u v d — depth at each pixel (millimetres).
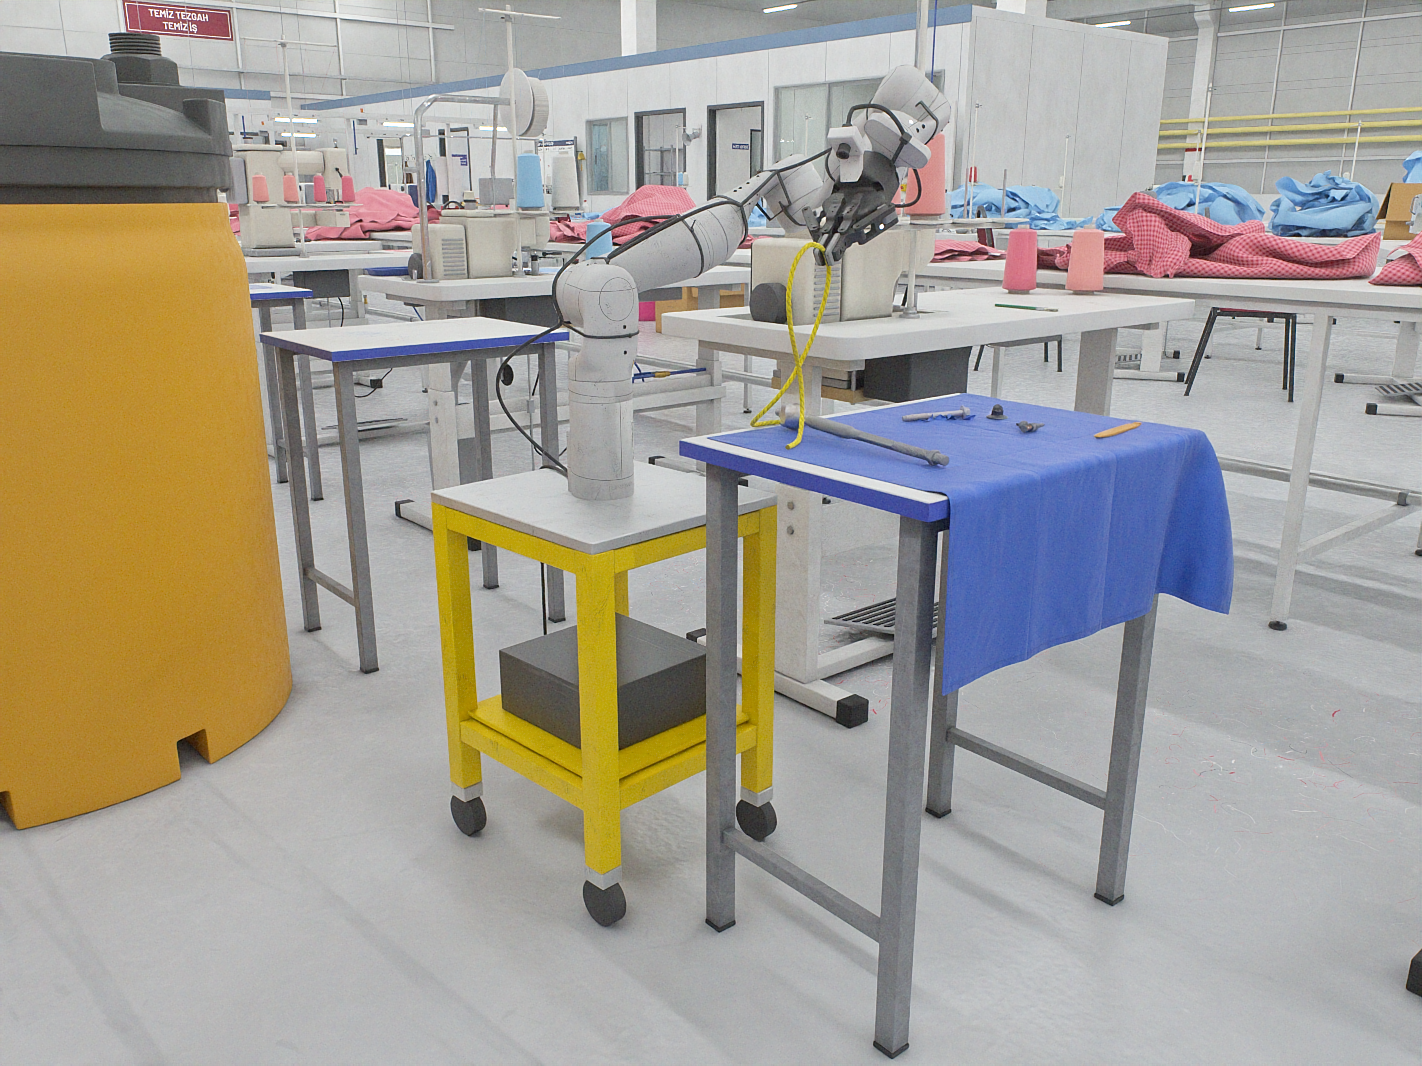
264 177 4204
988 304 2569
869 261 2247
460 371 3615
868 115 1574
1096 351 2816
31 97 1654
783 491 2258
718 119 15319
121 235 1809
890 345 2027
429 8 26737
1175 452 1435
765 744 1791
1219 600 1517
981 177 12612
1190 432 1468
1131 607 1440
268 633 2226
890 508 1185
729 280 3698
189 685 2012
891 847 1307
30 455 1745
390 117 13808
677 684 1721
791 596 2297
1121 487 1370
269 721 2235
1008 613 1277
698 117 15454
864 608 2732
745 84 14656
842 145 1385
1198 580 1517
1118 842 1641
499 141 19399
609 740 1542
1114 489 1362
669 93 15821
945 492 1166
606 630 1498
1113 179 14243
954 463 1305
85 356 1772
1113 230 7721
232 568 2083
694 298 8304
